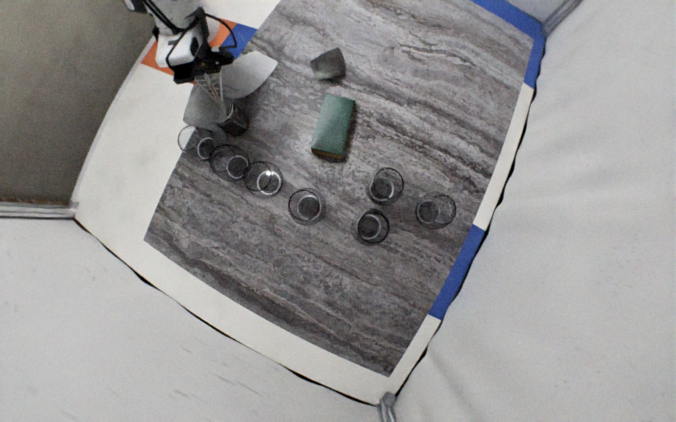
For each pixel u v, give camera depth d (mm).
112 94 982
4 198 624
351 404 619
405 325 648
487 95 672
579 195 376
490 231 650
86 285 478
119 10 774
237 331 654
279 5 694
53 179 845
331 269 657
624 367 179
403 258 656
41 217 554
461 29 683
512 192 620
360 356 646
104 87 919
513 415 288
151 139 682
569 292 313
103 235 671
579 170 393
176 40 332
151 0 267
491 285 529
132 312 505
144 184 676
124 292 561
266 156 672
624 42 324
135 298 561
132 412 289
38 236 476
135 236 670
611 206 291
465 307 582
